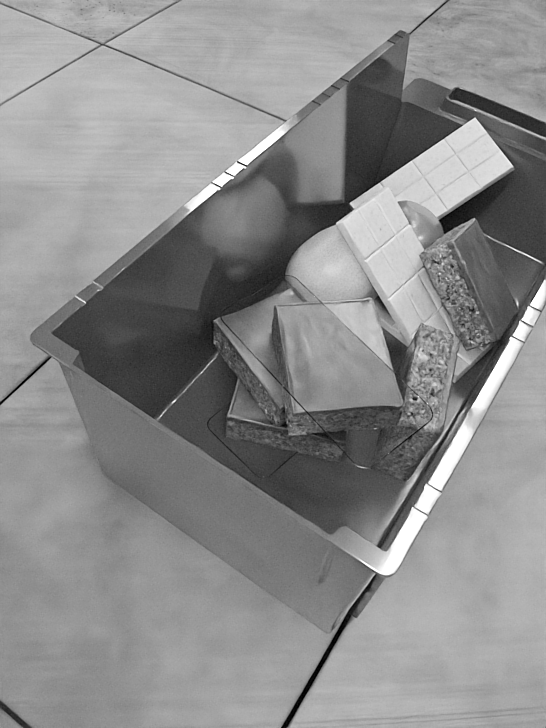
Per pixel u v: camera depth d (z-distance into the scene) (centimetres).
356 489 46.3
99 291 34.6
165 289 40.6
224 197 41.2
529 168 58.2
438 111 60.7
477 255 51.5
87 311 34.6
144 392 45.1
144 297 38.9
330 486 46.3
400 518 36.0
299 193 51.1
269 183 45.7
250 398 46.8
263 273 52.9
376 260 49.5
